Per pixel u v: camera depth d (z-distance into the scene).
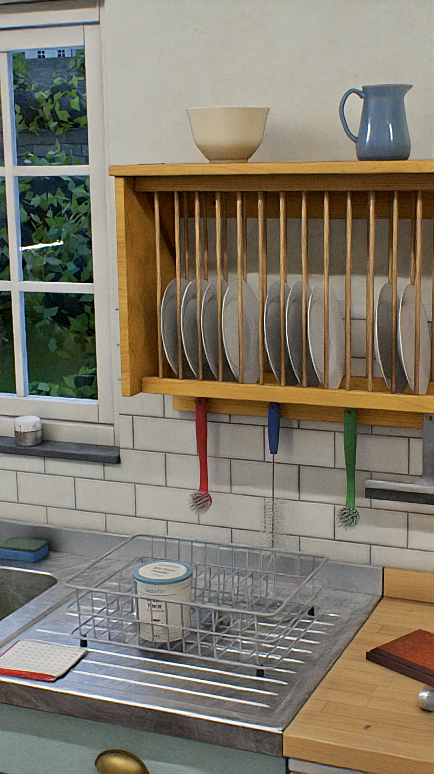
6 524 2.688
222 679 2.005
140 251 2.228
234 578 2.465
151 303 2.286
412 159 2.180
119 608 2.268
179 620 2.101
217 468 2.463
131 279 2.201
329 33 2.196
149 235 2.260
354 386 2.232
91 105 2.515
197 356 2.270
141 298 2.244
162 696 1.946
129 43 2.360
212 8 2.278
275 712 1.874
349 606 2.313
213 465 2.466
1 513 2.707
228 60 2.285
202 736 1.867
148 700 1.919
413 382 2.104
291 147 2.267
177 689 1.967
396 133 2.025
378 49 2.166
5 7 2.534
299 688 1.952
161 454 2.510
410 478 2.299
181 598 2.095
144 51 2.351
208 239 2.373
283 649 2.123
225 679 2.005
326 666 2.031
